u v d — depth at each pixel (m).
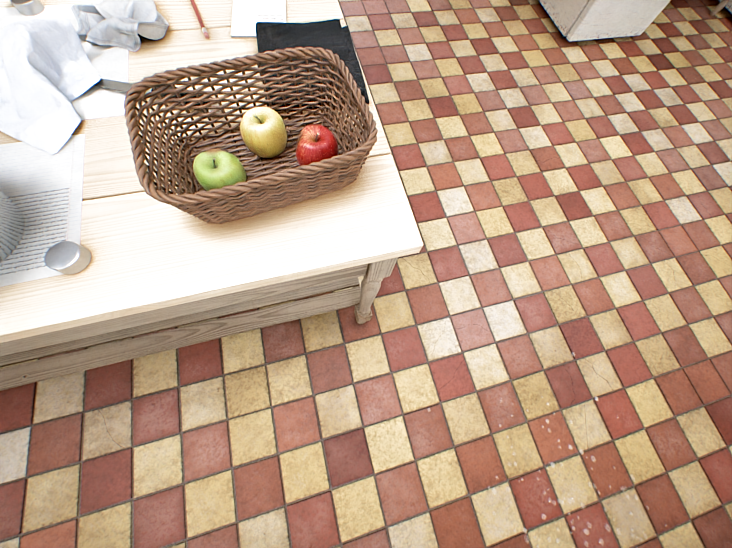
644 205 1.503
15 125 0.426
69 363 0.869
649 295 1.322
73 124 0.433
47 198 0.400
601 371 1.180
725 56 2.038
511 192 1.455
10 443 0.927
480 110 1.636
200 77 0.390
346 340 1.133
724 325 1.304
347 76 0.398
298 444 0.997
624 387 1.170
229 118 0.476
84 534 0.868
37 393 0.980
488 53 1.815
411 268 1.263
